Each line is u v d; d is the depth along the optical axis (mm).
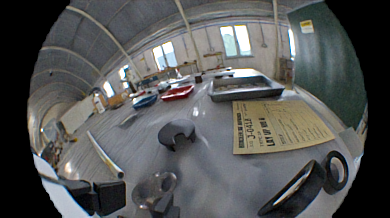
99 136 262
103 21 1024
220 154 123
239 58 2450
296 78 1227
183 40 2417
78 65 2015
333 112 384
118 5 806
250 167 93
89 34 1090
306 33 456
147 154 150
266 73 2450
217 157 120
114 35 1733
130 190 88
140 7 1176
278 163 81
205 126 183
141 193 86
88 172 106
